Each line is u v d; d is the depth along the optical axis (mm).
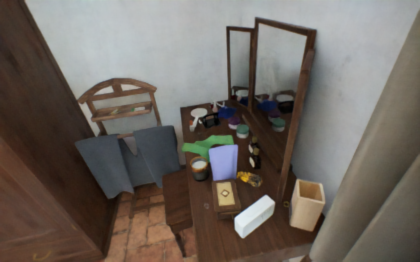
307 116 713
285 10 737
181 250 1223
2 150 781
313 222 615
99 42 1157
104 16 1091
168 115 1504
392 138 285
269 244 624
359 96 487
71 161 1162
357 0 450
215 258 605
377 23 415
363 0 437
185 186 1207
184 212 1063
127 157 1299
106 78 1277
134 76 1299
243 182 832
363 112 484
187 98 1451
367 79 459
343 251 483
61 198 1017
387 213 282
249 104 1187
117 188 1393
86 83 1274
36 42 1038
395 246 328
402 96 250
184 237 1394
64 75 1225
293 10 689
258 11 963
